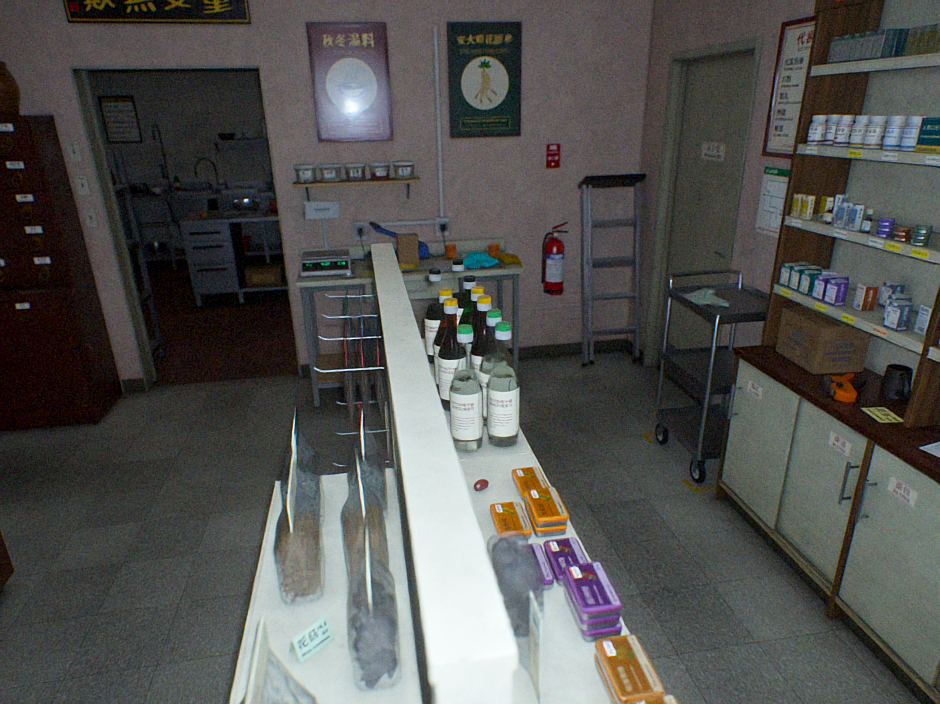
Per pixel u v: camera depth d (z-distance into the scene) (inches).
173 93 306.62
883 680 84.38
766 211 124.16
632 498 123.61
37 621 97.47
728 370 127.59
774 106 119.37
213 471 136.41
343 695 32.54
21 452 146.25
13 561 110.67
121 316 168.63
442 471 28.75
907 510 78.97
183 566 108.16
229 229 240.16
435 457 29.91
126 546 113.57
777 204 120.77
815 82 95.96
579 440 145.33
